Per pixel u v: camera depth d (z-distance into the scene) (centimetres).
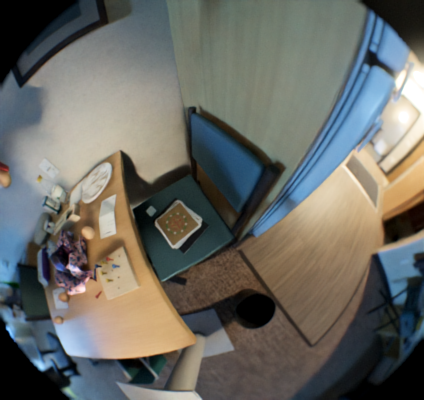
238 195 37.2
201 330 65.9
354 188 122.8
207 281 86.6
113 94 28.1
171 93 43.6
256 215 49.4
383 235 84.3
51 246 21.7
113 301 20.8
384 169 138.4
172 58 28.8
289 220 106.8
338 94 7.6
